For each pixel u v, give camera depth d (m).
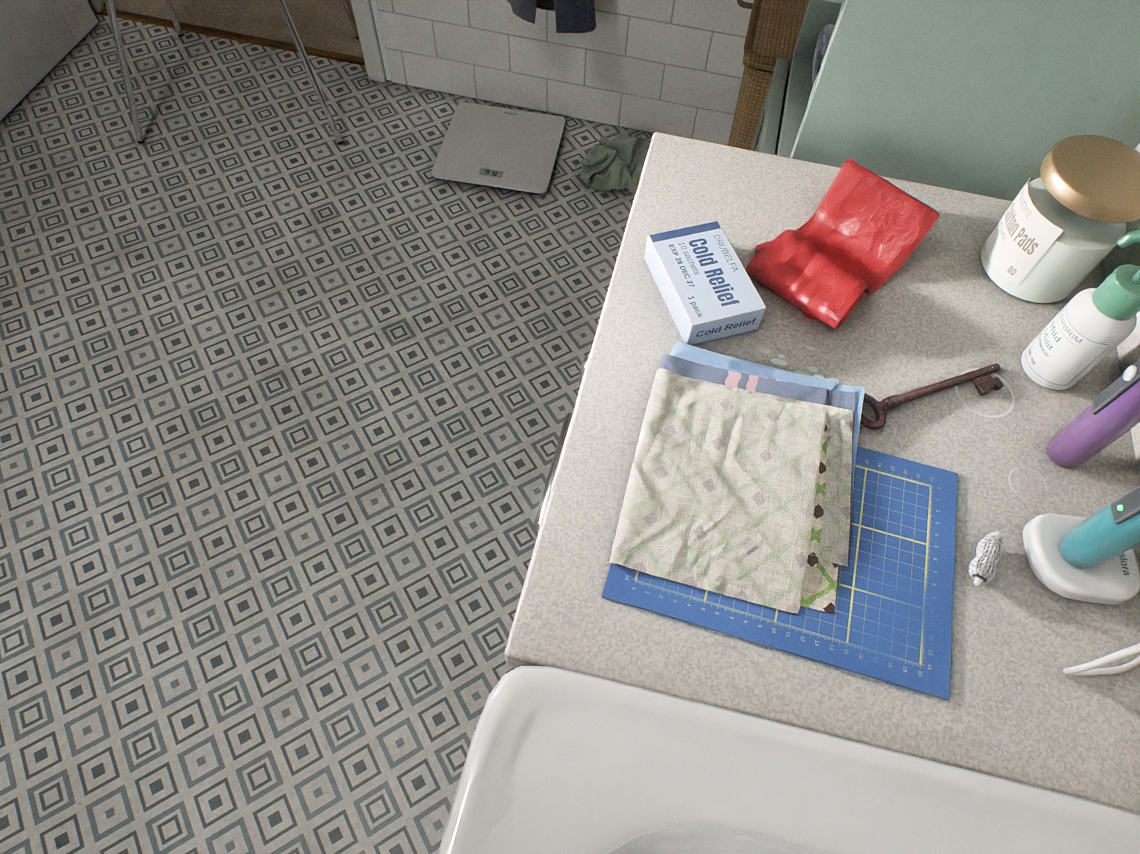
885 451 0.586
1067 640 0.517
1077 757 0.478
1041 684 0.500
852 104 0.739
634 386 0.606
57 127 1.921
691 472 0.551
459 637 1.315
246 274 1.706
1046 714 0.491
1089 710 0.493
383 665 1.284
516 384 1.591
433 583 1.362
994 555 0.527
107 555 1.358
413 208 1.838
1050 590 0.531
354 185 1.868
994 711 0.490
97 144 1.896
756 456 0.561
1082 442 0.555
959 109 0.718
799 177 0.742
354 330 1.641
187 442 1.482
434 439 1.513
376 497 1.443
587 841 0.437
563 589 0.517
